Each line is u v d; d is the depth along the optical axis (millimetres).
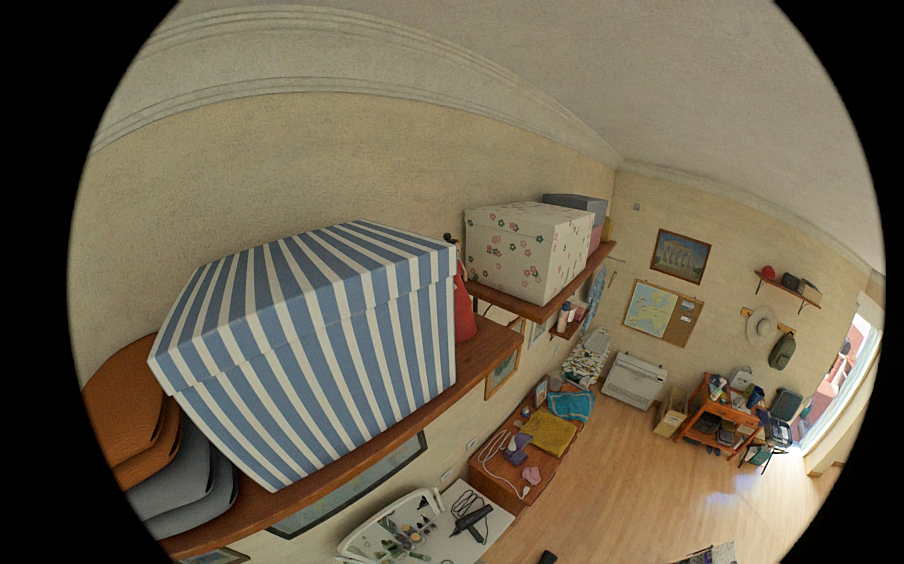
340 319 197
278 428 165
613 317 2656
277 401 163
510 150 753
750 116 250
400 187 502
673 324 2156
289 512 150
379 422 271
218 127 182
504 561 1135
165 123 97
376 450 254
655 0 109
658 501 1359
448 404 344
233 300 147
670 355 2257
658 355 2364
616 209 2271
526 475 1165
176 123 115
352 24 209
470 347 454
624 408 2543
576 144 1114
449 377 356
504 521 1028
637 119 685
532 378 1764
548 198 910
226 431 120
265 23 115
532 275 583
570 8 195
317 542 500
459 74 438
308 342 180
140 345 109
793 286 979
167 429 80
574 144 1108
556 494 1693
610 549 1071
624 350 2660
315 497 181
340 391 217
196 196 194
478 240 657
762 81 116
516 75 511
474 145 625
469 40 337
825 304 687
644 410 2440
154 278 154
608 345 2414
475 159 647
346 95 331
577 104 695
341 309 195
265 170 278
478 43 349
